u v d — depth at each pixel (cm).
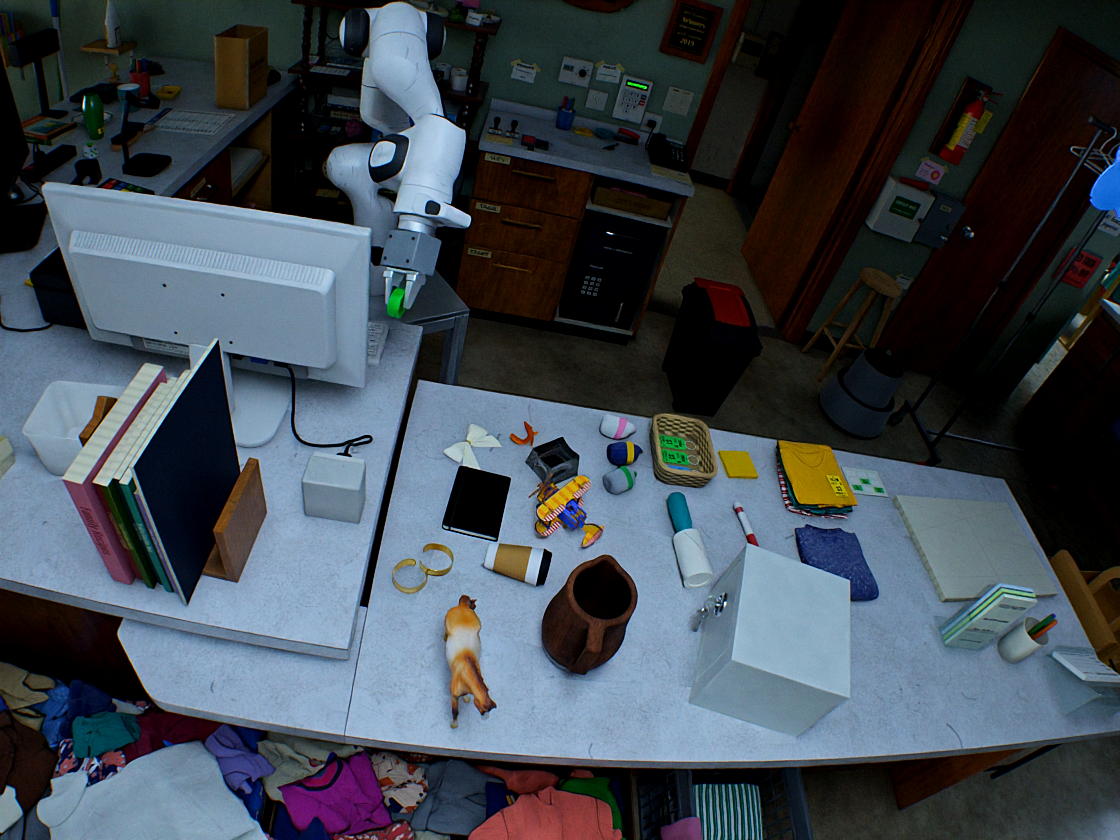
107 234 84.0
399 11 106.2
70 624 109.5
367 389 124.2
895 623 121.9
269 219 84.9
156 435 66.4
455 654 85.5
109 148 171.3
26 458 91.3
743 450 149.5
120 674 125.8
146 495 66.0
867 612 122.5
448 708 90.5
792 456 144.6
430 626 99.6
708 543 126.4
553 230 266.1
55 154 156.1
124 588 82.0
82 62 235.8
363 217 147.7
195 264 86.0
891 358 306.3
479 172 247.1
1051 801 183.8
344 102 254.4
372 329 134.3
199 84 222.2
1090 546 297.8
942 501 151.8
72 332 114.1
